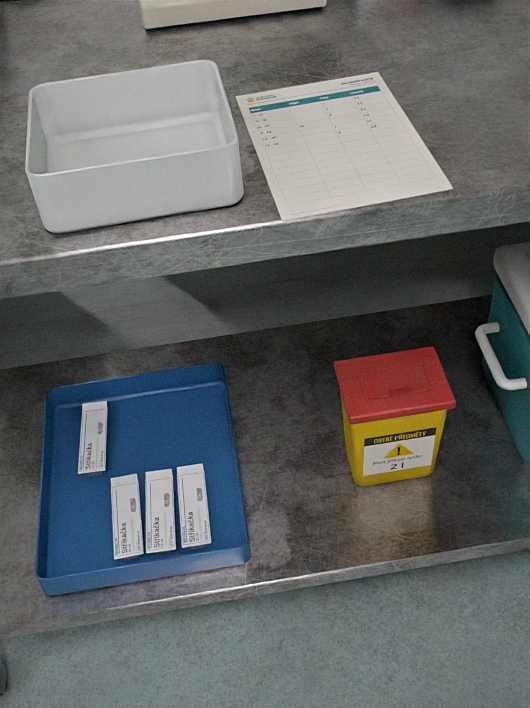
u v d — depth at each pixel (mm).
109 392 1435
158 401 1434
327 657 1314
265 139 776
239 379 1461
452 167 727
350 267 1554
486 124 771
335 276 1564
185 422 1398
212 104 797
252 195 718
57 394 1420
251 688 1289
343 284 1581
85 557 1232
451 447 1328
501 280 1272
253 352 1504
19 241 695
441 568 1407
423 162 733
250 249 705
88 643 1358
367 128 778
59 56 924
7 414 1441
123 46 930
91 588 1191
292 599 1387
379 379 1185
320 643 1331
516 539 1207
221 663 1320
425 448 1231
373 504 1265
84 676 1320
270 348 1508
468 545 1205
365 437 1189
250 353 1503
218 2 934
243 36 928
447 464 1306
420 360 1210
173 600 1185
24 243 693
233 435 1312
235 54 899
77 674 1323
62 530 1267
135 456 1355
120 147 780
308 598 1386
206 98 794
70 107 776
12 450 1385
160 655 1336
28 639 1370
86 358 1522
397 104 804
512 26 902
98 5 1011
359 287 1592
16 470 1356
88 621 1191
